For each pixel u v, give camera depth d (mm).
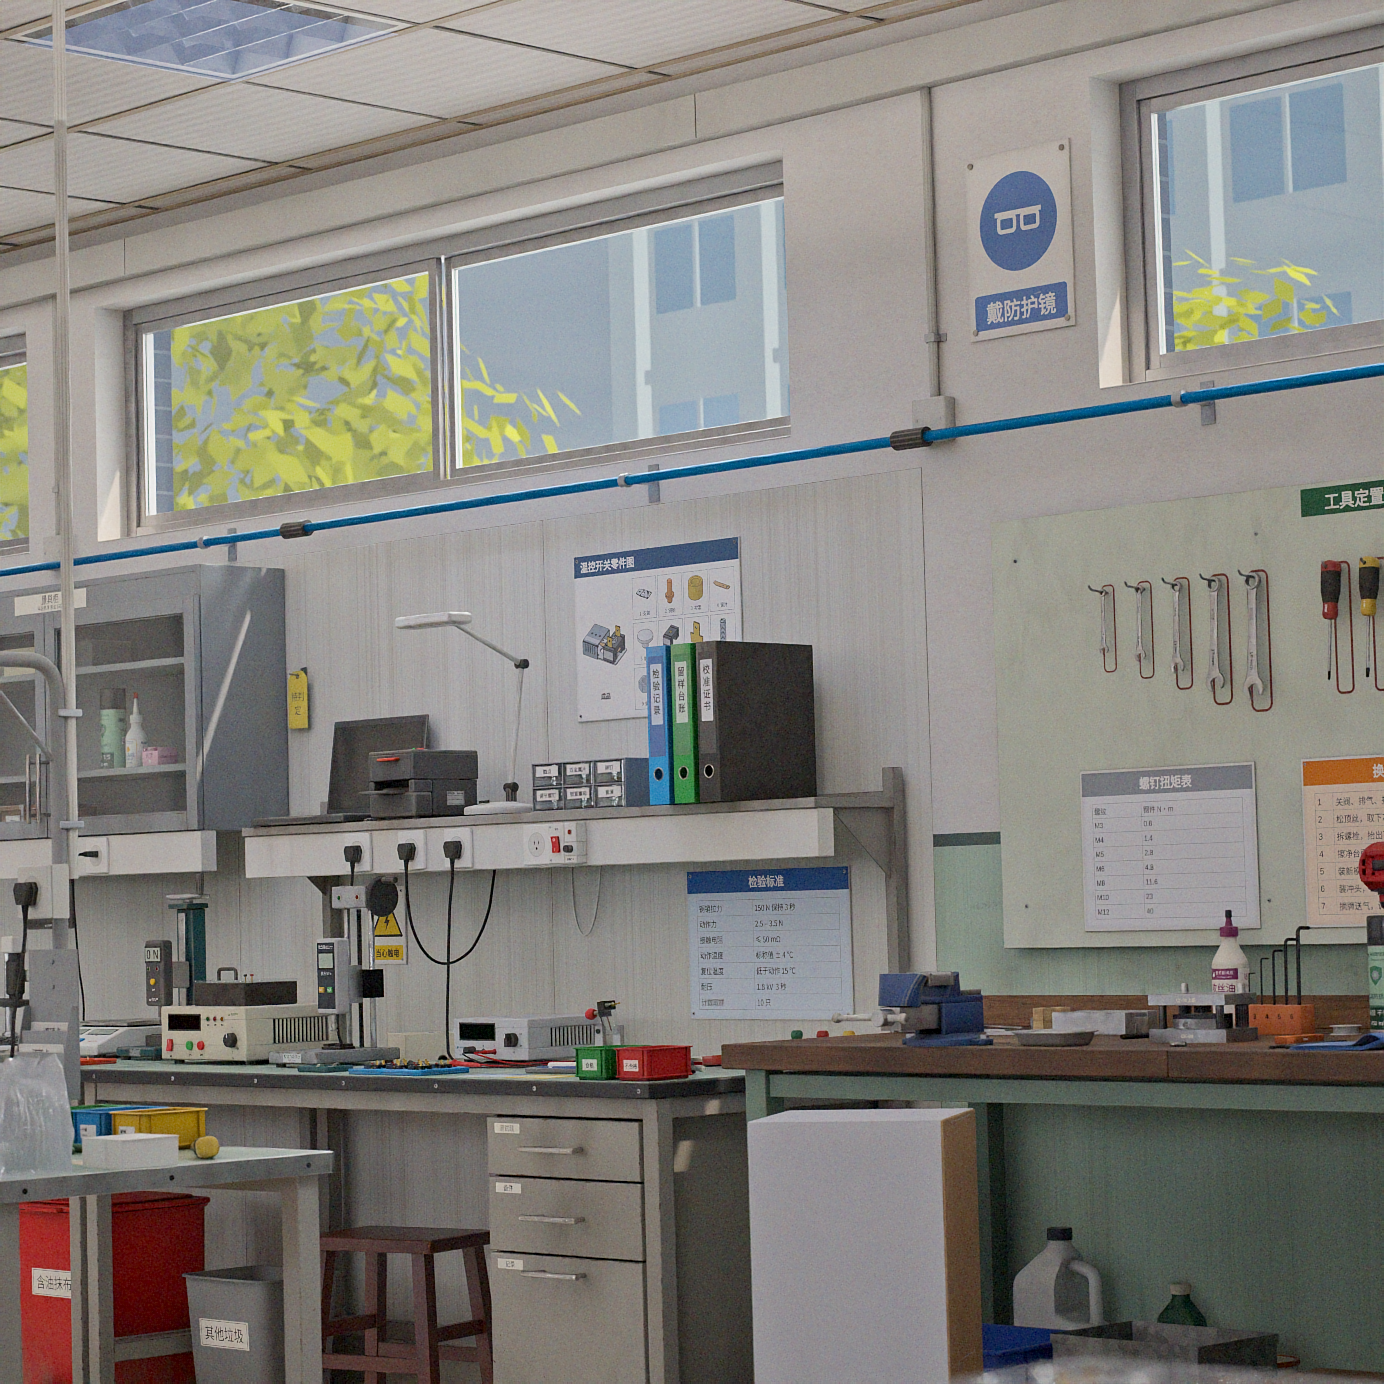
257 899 8412
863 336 7085
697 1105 6505
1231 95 6583
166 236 8651
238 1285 7576
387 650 8097
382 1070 6959
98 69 7265
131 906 8765
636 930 7500
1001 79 6847
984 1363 6032
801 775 7049
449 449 8152
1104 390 6650
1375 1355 6172
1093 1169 6622
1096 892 6584
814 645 7157
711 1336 6555
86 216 8777
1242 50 6517
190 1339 7788
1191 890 6430
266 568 8329
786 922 7186
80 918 8915
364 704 8150
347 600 8203
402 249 8236
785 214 7246
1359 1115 6209
